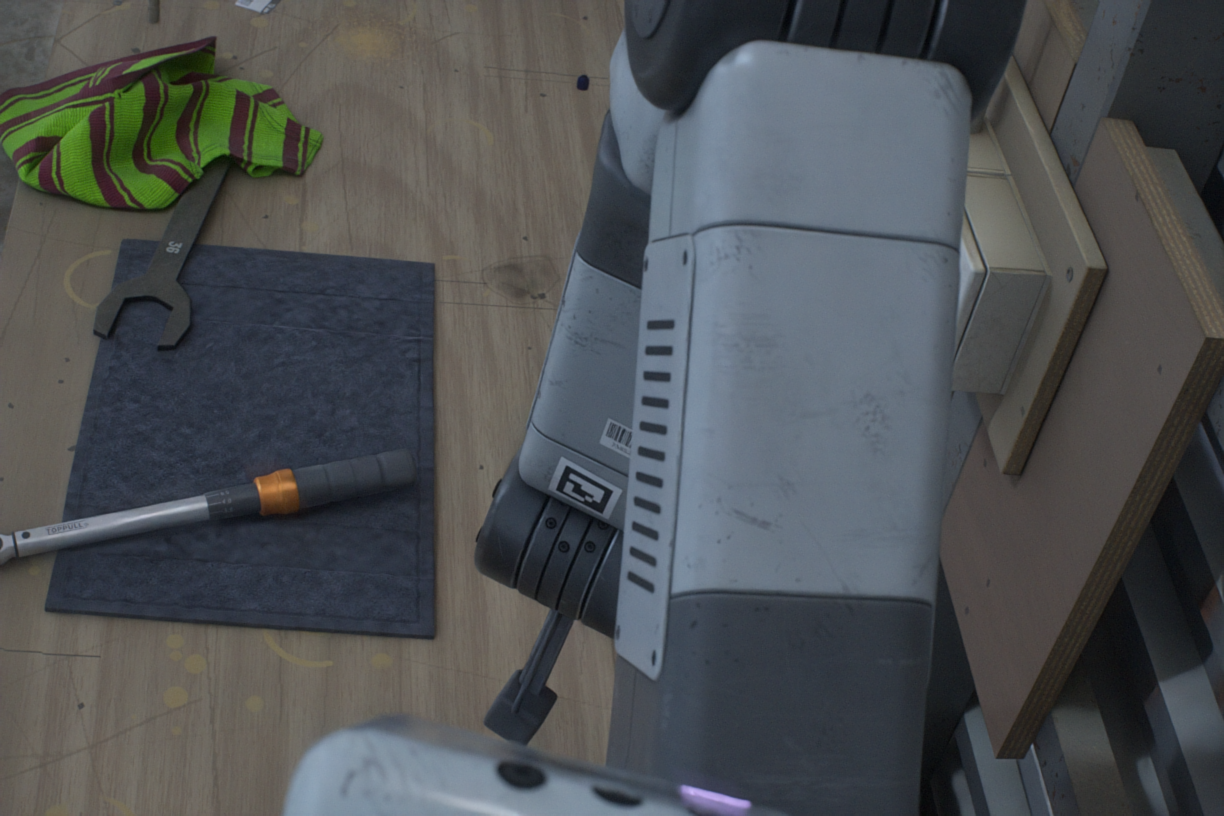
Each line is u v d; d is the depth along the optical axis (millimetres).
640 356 529
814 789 483
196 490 1224
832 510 481
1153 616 1035
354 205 1470
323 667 1142
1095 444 932
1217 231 1008
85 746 1072
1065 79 986
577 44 1687
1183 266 856
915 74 478
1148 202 890
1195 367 832
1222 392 838
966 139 487
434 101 1588
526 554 751
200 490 1224
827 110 474
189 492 1221
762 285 473
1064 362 966
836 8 468
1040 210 983
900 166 479
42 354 1298
